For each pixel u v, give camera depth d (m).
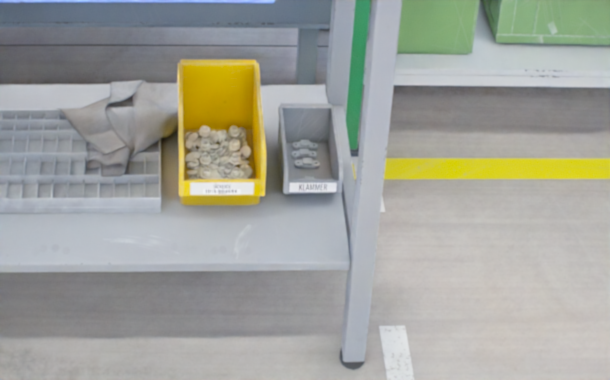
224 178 2.355
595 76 2.749
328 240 2.289
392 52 2.030
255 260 2.241
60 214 2.286
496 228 2.663
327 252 2.268
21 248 2.219
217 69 2.397
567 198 2.745
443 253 2.601
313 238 2.290
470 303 2.508
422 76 2.710
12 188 2.306
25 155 2.352
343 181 2.426
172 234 2.271
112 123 2.421
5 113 2.435
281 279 2.518
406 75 2.705
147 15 2.681
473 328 2.462
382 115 2.090
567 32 2.774
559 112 2.953
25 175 2.307
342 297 2.496
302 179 2.371
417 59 2.722
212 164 2.375
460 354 2.414
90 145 2.385
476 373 2.383
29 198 2.266
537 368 2.402
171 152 2.424
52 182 2.311
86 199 2.277
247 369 2.352
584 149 2.865
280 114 2.394
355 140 2.774
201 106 2.436
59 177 2.315
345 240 2.292
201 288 2.486
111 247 2.238
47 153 2.354
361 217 2.193
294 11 2.709
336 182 2.312
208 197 2.307
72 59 2.961
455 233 2.644
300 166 2.401
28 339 2.362
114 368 2.330
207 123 2.457
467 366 2.394
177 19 2.693
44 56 2.962
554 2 2.733
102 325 2.400
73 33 3.032
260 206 2.338
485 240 2.636
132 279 2.489
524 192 2.749
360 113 2.896
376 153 2.128
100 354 2.350
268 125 2.500
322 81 2.968
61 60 2.956
